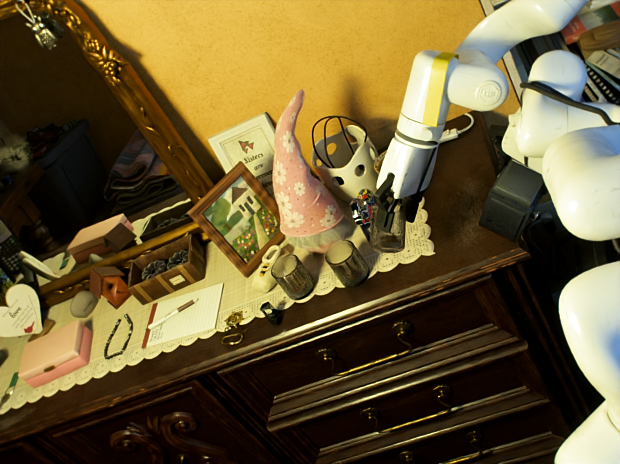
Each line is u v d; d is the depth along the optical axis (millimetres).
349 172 1629
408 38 1654
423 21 1629
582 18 1887
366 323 1541
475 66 1226
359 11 1610
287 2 1592
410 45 1666
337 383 1699
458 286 1484
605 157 813
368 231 1590
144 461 1895
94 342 1828
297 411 1733
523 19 1241
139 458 1885
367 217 1546
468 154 1657
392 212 1338
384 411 1772
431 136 1256
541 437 1875
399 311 1521
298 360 1659
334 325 1526
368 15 1616
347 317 1517
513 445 1895
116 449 1838
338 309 1528
